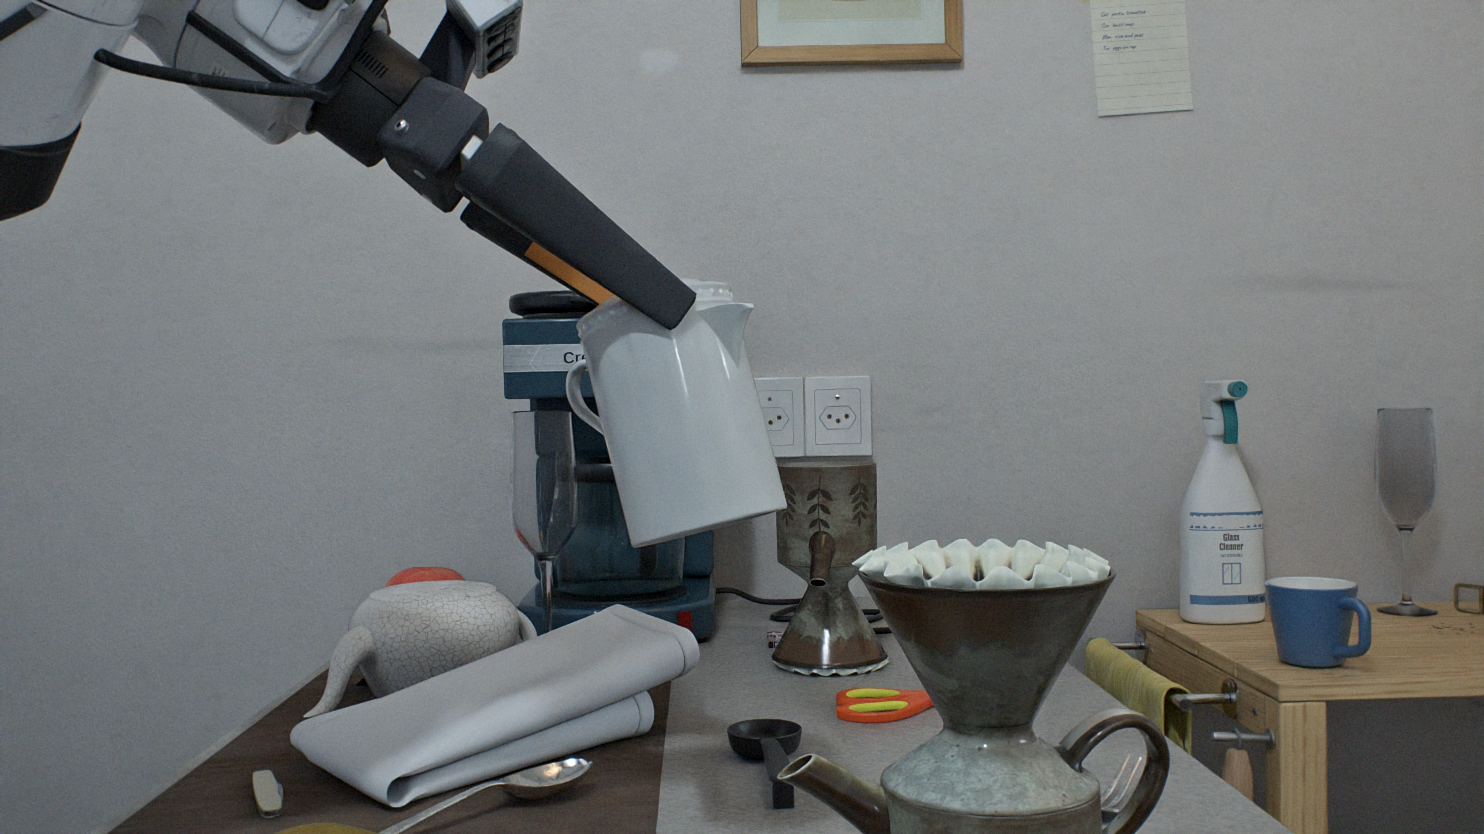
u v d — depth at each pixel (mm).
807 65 1425
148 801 761
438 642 959
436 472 1429
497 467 1430
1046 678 479
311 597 1430
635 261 561
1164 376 1443
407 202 1422
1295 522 1450
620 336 576
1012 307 1438
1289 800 1077
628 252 560
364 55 559
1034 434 1442
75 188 1414
